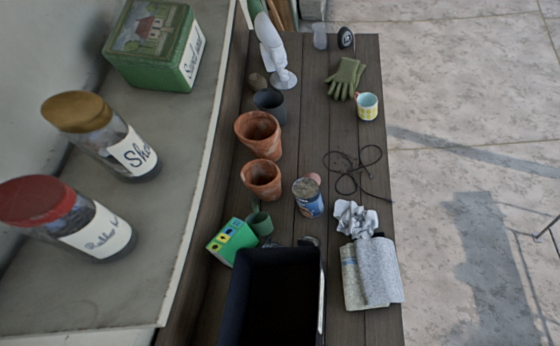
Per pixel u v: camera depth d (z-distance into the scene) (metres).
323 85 1.402
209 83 0.718
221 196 1.096
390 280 0.949
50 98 0.506
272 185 1.032
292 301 0.912
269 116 1.139
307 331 0.874
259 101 1.246
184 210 0.570
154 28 0.684
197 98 0.697
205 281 0.969
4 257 0.528
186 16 0.709
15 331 0.477
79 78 0.658
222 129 1.147
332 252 1.030
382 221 1.091
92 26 0.706
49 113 0.494
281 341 0.866
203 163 0.625
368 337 0.904
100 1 0.737
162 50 0.658
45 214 0.421
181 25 0.695
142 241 0.541
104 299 0.496
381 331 0.912
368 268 0.956
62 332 0.479
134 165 0.561
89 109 0.501
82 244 0.471
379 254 0.979
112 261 0.524
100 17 0.729
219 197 1.081
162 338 0.794
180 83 0.680
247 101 1.342
